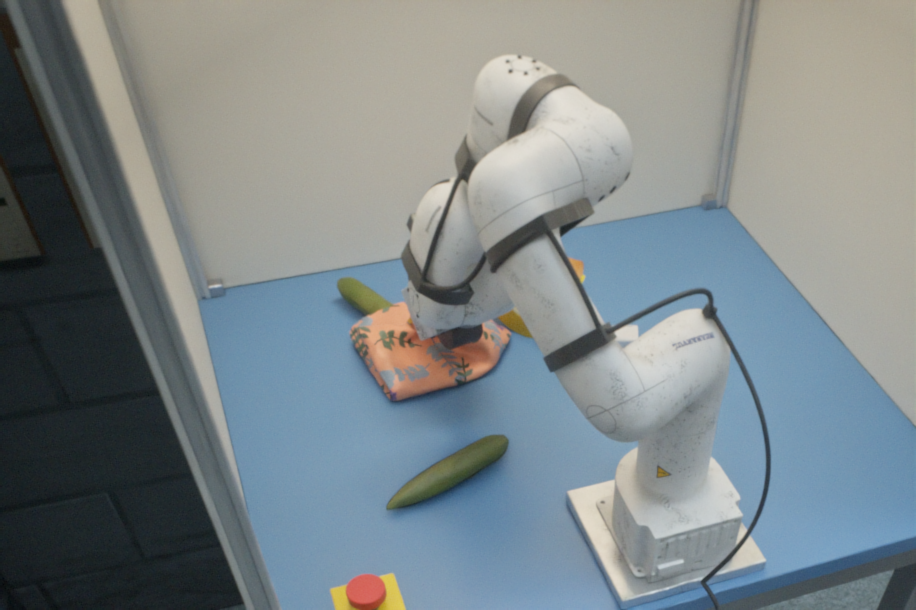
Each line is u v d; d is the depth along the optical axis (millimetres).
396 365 1276
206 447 711
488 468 1212
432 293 1019
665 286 1467
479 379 1318
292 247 1415
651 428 889
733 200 1584
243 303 1405
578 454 1233
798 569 1126
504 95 871
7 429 1678
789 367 1355
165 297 612
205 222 1345
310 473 1196
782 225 1464
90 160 539
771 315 1429
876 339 1317
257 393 1285
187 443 697
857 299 1334
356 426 1252
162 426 1770
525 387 1311
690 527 1034
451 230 965
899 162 1183
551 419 1273
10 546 1862
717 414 984
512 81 868
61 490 1805
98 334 1600
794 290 1470
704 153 1543
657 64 1408
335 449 1224
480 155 922
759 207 1513
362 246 1452
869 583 2283
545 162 819
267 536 1130
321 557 1113
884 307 1282
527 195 808
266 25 1196
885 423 1288
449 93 1333
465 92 1339
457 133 1377
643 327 1402
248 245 1390
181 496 1902
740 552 1115
